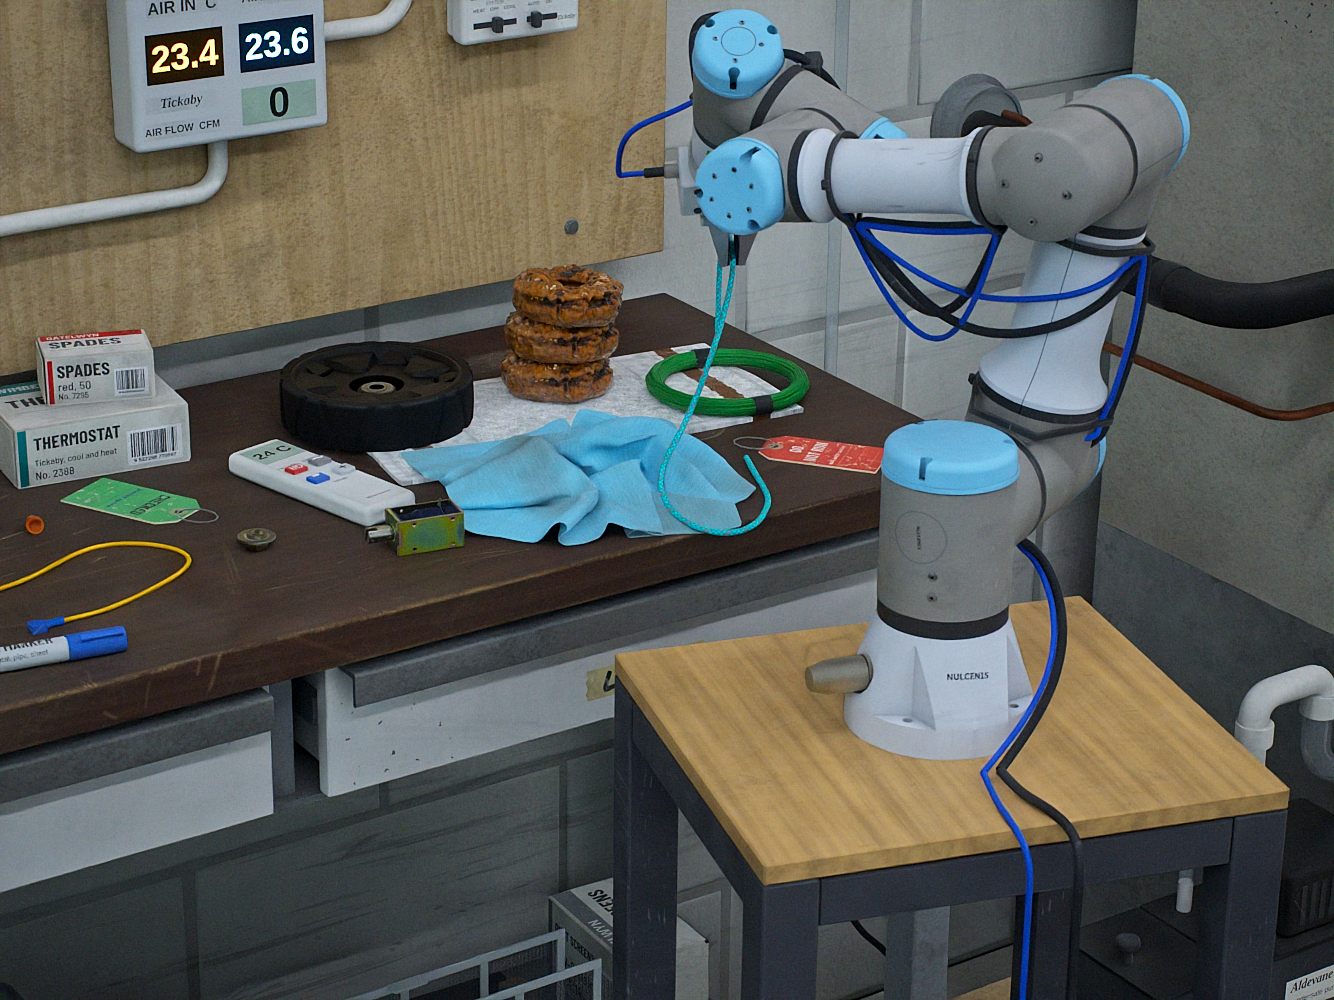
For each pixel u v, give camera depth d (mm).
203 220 2497
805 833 1935
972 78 2981
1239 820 1999
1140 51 2978
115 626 2126
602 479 2353
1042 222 1919
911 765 2024
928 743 2028
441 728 2255
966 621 2015
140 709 2067
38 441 2347
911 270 2039
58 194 2417
